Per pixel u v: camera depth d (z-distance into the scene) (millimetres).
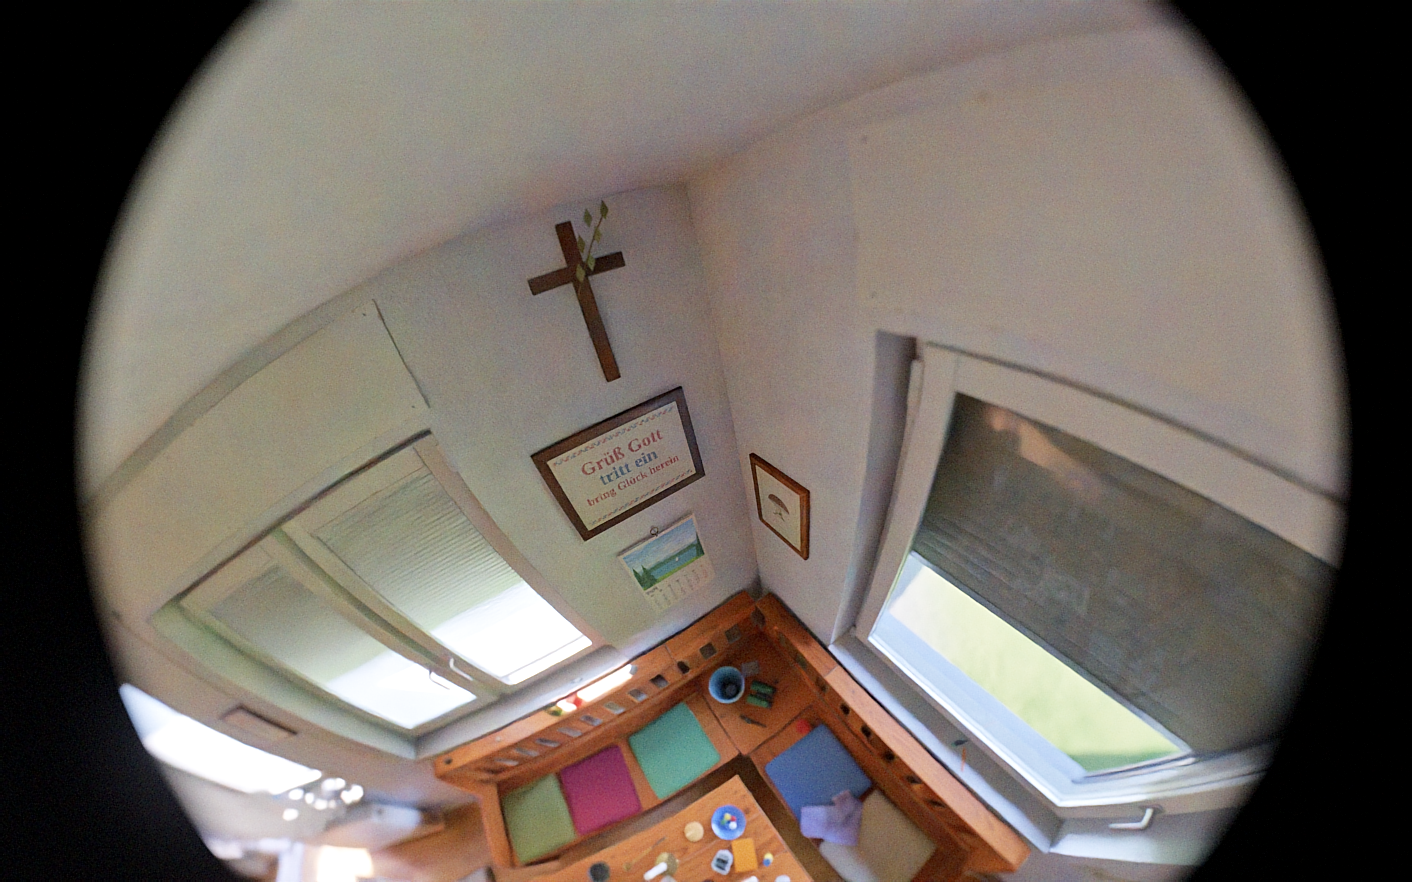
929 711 812
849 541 738
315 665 555
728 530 1238
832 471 687
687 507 1066
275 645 454
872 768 975
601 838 1077
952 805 548
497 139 207
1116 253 138
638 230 630
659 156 411
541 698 1106
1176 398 133
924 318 358
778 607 1353
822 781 973
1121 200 114
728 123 325
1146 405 161
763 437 893
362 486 557
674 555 1110
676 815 810
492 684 1017
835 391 573
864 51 162
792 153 380
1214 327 85
